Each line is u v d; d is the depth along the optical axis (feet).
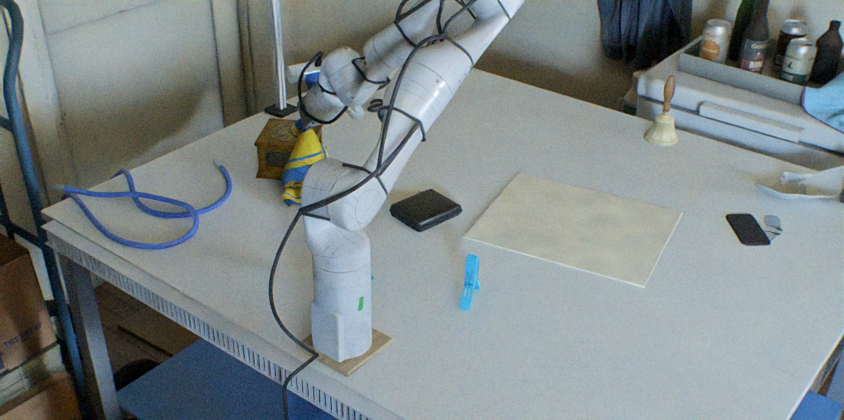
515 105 7.707
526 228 6.046
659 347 5.042
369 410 4.619
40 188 8.209
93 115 9.021
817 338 5.120
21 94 7.740
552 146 7.075
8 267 6.746
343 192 4.284
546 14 10.190
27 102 7.748
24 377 7.210
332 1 10.366
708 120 7.487
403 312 5.288
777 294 5.468
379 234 5.990
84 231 5.990
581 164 6.831
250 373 7.523
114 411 7.194
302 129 6.307
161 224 6.071
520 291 5.471
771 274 5.644
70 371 8.669
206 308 5.320
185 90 9.830
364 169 4.344
